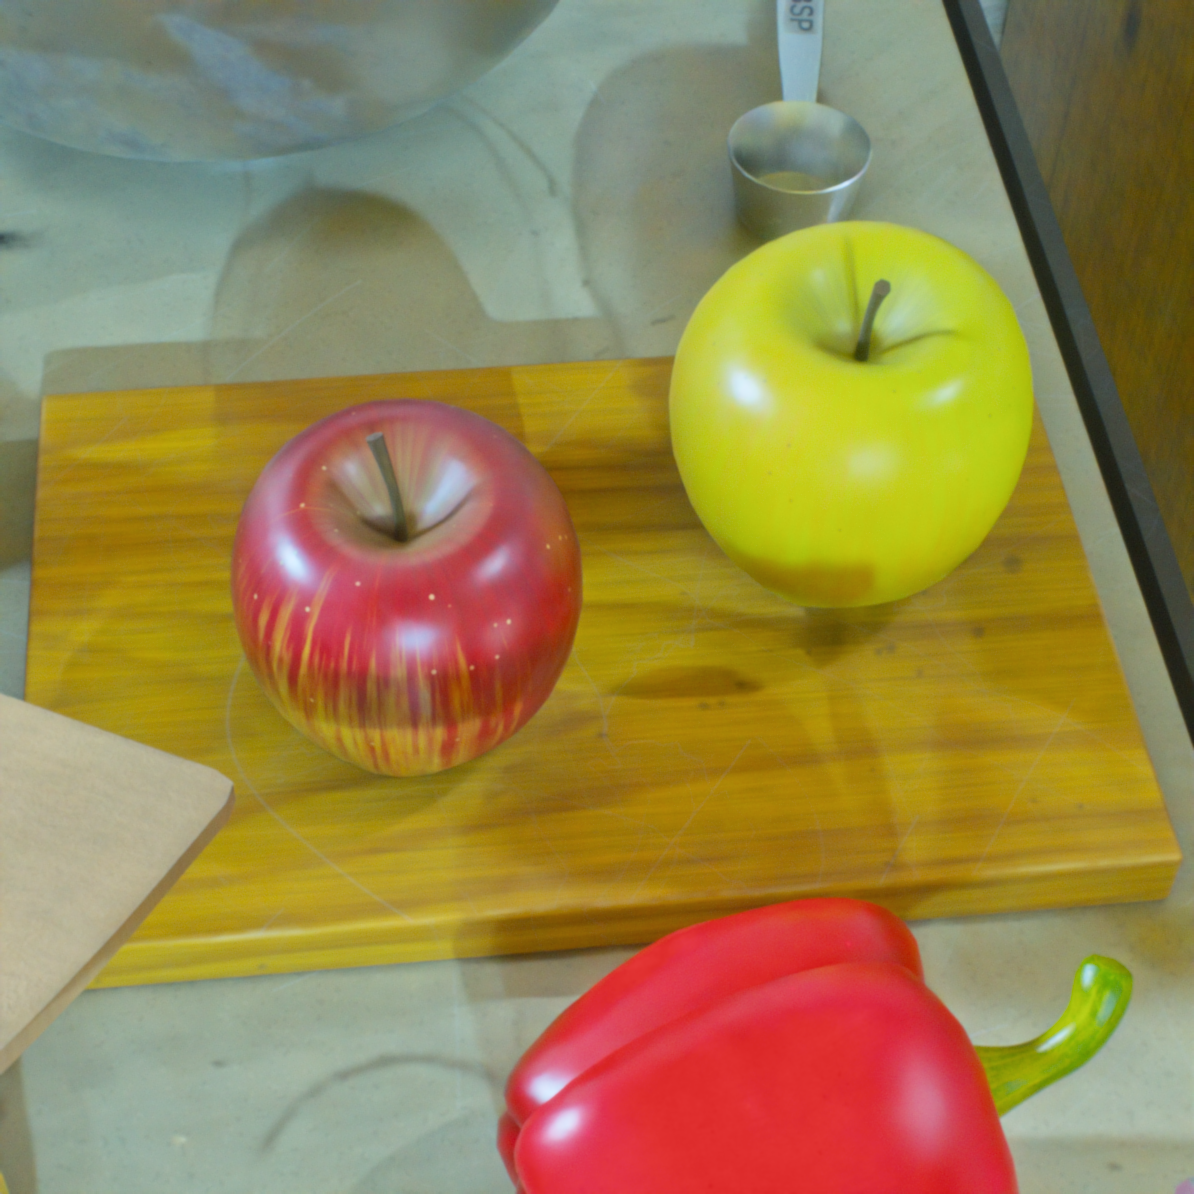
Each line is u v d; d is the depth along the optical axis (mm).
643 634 494
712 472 462
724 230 600
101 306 577
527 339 573
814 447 445
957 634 495
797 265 469
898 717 481
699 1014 378
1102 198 817
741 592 502
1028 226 610
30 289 581
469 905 450
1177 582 527
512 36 569
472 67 565
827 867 457
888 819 465
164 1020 451
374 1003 454
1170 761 495
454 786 468
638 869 456
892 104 634
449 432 446
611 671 487
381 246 593
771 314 459
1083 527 537
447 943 455
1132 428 802
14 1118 437
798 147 609
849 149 601
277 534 432
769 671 488
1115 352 814
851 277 471
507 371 543
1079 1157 436
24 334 571
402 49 539
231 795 389
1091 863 459
